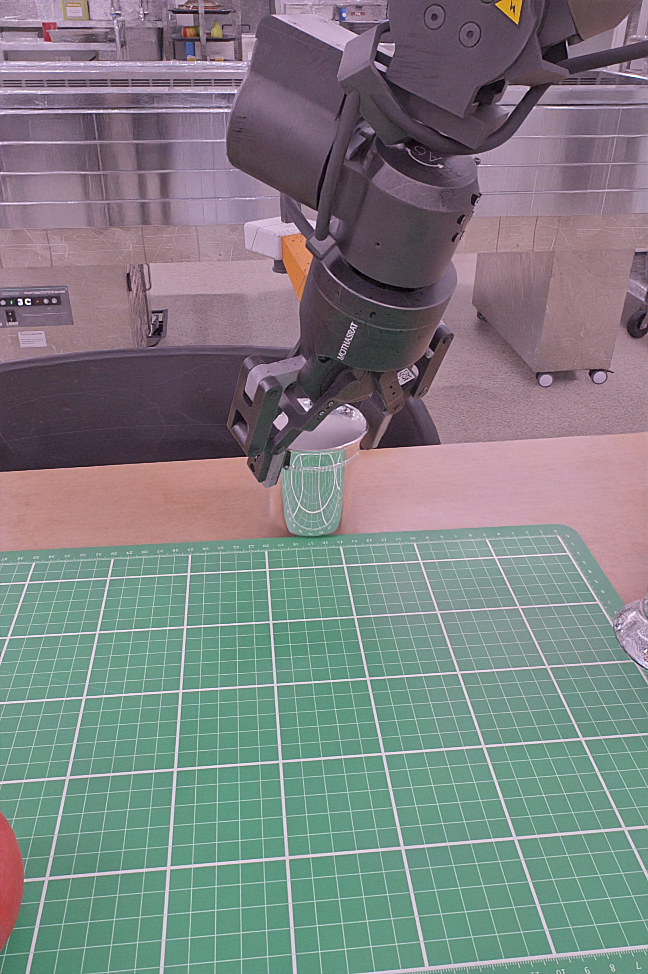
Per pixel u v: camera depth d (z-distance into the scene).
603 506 0.578
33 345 2.200
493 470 0.621
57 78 2.393
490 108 0.350
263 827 0.349
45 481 0.602
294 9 6.253
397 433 0.683
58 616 0.466
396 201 0.347
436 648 0.446
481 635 0.455
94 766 0.375
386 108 0.325
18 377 0.652
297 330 2.927
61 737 0.390
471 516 0.566
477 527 0.554
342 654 0.441
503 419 2.320
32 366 0.653
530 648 0.446
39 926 0.311
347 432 0.543
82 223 1.966
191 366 0.677
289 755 0.382
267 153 0.363
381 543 0.531
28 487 0.594
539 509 0.574
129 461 0.702
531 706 0.410
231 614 0.469
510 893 0.324
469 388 2.503
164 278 3.455
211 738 0.390
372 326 0.390
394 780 0.370
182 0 6.280
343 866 0.333
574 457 0.640
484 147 0.343
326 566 0.509
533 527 0.549
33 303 2.133
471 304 3.194
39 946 0.304
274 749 0.385
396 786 0.367
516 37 0.295
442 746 0.387
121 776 0.371
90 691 0.416
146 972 0.296
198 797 0.361
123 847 0.340
